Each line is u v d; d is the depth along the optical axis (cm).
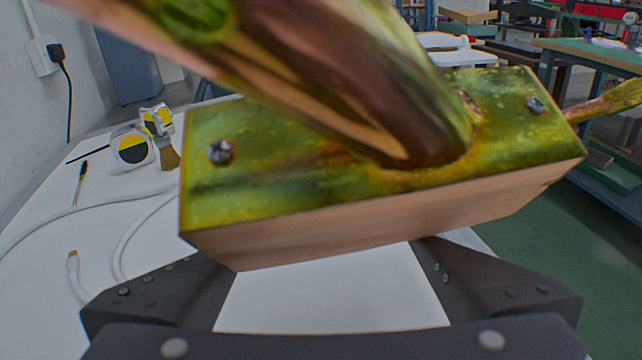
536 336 5.4
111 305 7.5
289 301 20.6
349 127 6.1
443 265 10.5
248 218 8.0
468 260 10.4
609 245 110.3
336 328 18.4
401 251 23.4
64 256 25.8
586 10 458.6
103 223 30.1
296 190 8.3
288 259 12.3
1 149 38.9
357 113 5.7
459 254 11.1
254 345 5.9
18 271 24.1
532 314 6.2
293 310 19.9
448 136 7.7
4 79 40.8
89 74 75.4
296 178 8.5
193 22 5.5
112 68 77.0
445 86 7.1
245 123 9.5
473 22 259.3
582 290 95.6
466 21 257.8
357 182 8.4
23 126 45.3
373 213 9.2
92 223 30.3
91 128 73.4
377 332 6.3
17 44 44.6
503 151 8.8
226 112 9.7
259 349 5.8
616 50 99.6
